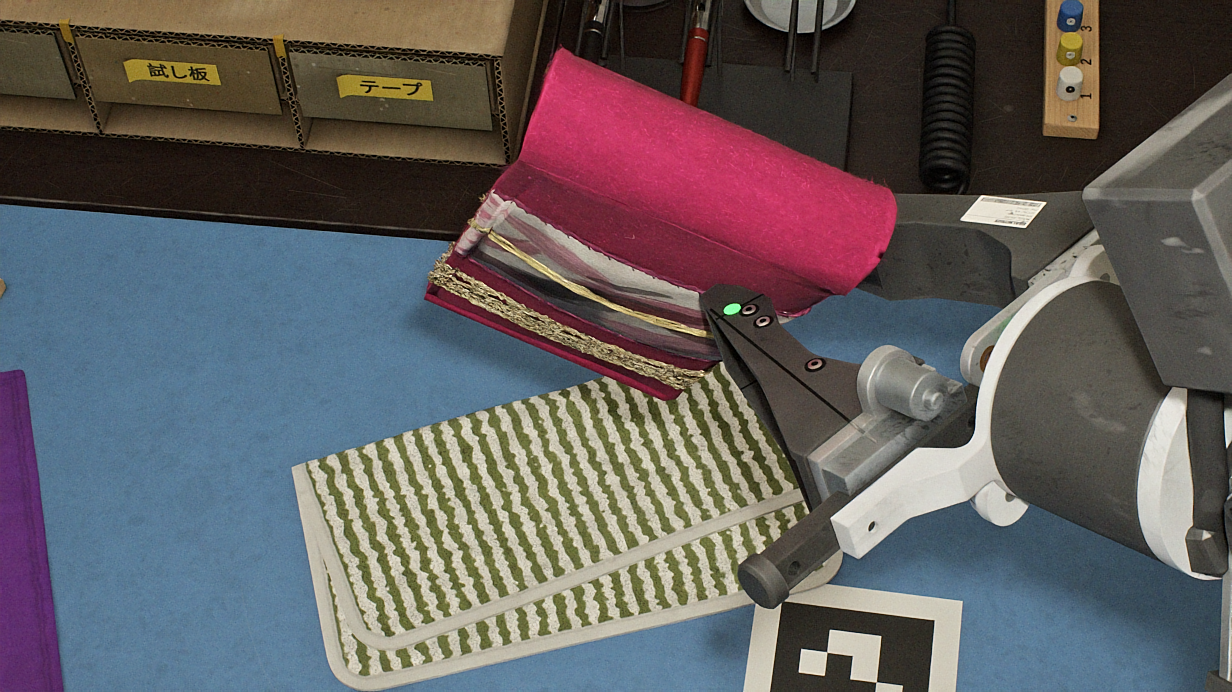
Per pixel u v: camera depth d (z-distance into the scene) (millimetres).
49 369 1095
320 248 1134
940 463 511
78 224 1148
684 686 984
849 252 557
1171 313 419
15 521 1042
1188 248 404
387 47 1296
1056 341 499
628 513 1032
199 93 1344
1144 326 428
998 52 1418
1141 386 478
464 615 1003
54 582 1025
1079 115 1369
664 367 691
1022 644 991
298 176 1376
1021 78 1404
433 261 1127
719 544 1023
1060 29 1407
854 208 557
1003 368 506
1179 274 410
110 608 1016
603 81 550
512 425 1052
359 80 1315
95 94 1357
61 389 1088
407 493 1042
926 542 1023
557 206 581
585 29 1295
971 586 1009
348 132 1389
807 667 987
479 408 1074
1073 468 490
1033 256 553
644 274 598
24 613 1013
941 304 1102
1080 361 491
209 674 995
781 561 501
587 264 610
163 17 1314
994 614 1000
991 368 508
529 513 1033
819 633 997
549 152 548
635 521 1029
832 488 517
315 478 1046
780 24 1437
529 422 1053
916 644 992
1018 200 576
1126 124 1380
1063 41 1380
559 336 696
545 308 675
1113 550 1017
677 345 658
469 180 1370
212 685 992
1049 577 1010
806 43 1428
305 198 1365
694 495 1036
